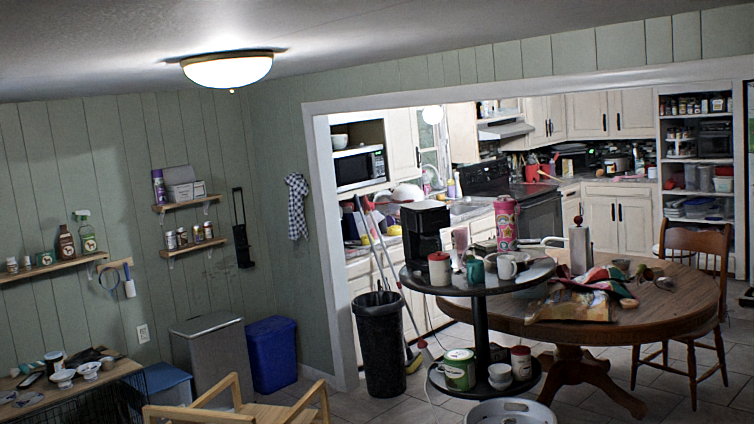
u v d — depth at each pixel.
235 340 4.072
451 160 6.018
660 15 2.286
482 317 3.151
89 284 3.761
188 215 4.186
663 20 2.337
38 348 3.578
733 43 2.182
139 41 1.444
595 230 6.474
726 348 4.277
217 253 4.347
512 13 1.712
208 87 4.246
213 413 2.597
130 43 1.462
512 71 2.852
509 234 3.256
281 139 4.248
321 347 4.369
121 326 3.906
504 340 4.837
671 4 1.914
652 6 1.917
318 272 4.227
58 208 3.622
